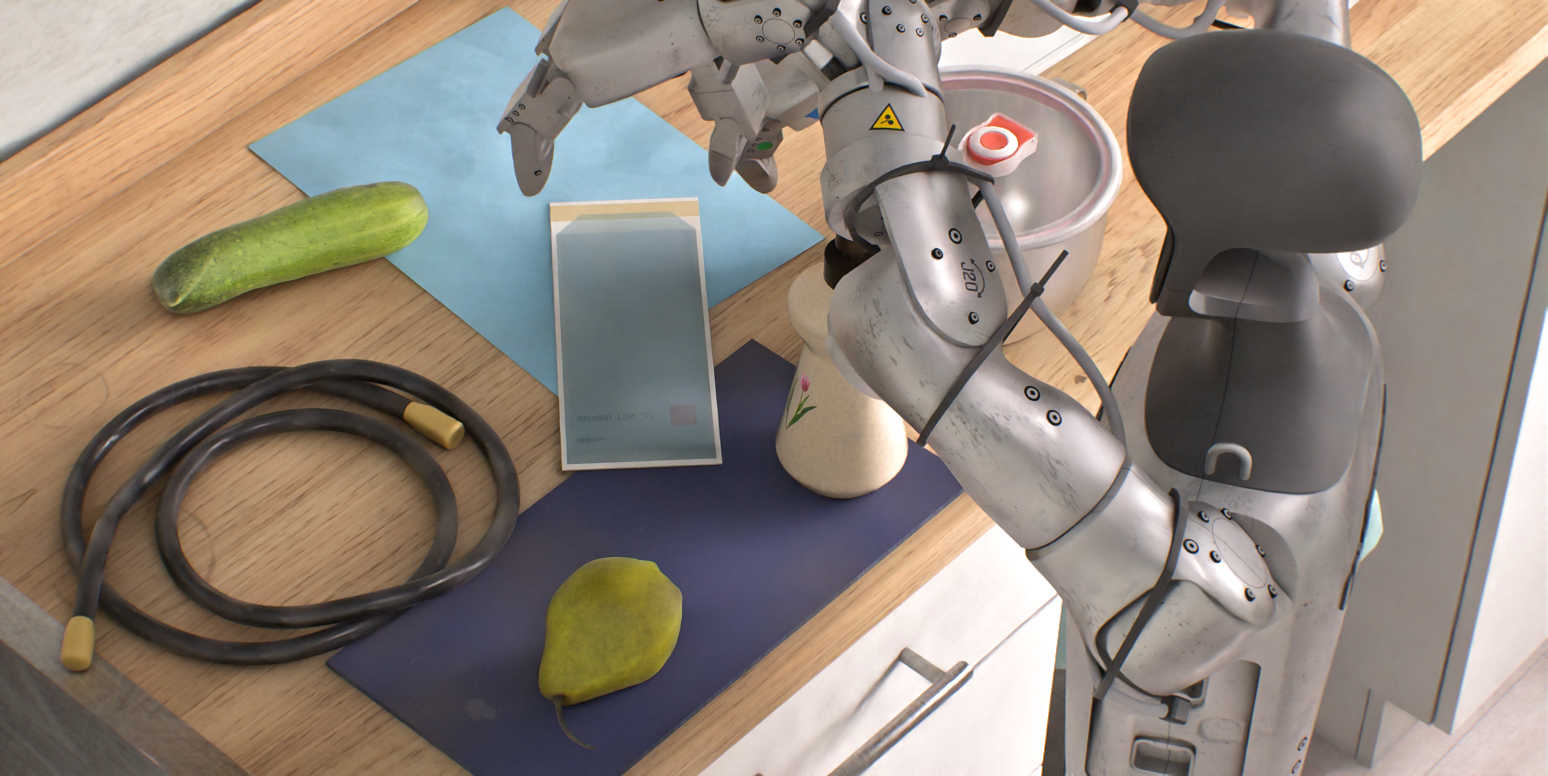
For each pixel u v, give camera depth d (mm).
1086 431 1739
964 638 2222
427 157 2315
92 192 2265
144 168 2292
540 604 2042
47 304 2211
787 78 2011
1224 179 1717
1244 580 1751
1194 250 1746
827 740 2142
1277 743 1886
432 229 2267
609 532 2083
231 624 2031
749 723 2019
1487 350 2819
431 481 2099
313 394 2162
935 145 1753
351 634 2009
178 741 1968
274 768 1959
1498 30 2439
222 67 2305
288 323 2205
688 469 2120
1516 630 3077
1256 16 2035
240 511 2093
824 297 2027
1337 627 1862
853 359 1737
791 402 2086
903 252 1720
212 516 2090
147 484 2091
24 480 2106
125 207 2276
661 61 1808
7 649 2017
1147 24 2010
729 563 2069
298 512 2094
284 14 2327
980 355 1723
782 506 2101
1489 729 3204
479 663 2010
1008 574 2227
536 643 2022
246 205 2280
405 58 2386
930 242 1726
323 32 2366
